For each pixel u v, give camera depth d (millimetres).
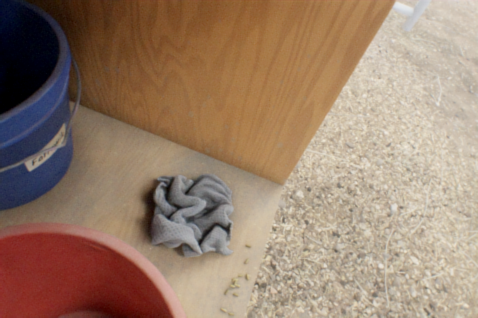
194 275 486
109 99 580
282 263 674
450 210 849
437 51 1322
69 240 290
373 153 911
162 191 522
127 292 344
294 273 666
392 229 778
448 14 1551
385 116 1014
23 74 523
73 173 538
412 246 762
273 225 720
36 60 498
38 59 495
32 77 525
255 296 624
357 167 869
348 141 918
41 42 468
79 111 612
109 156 571
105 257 303
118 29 452
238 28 393
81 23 465
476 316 694
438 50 1328
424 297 694
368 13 333
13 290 322
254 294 626
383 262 723
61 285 359
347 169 858
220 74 456
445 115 1083
